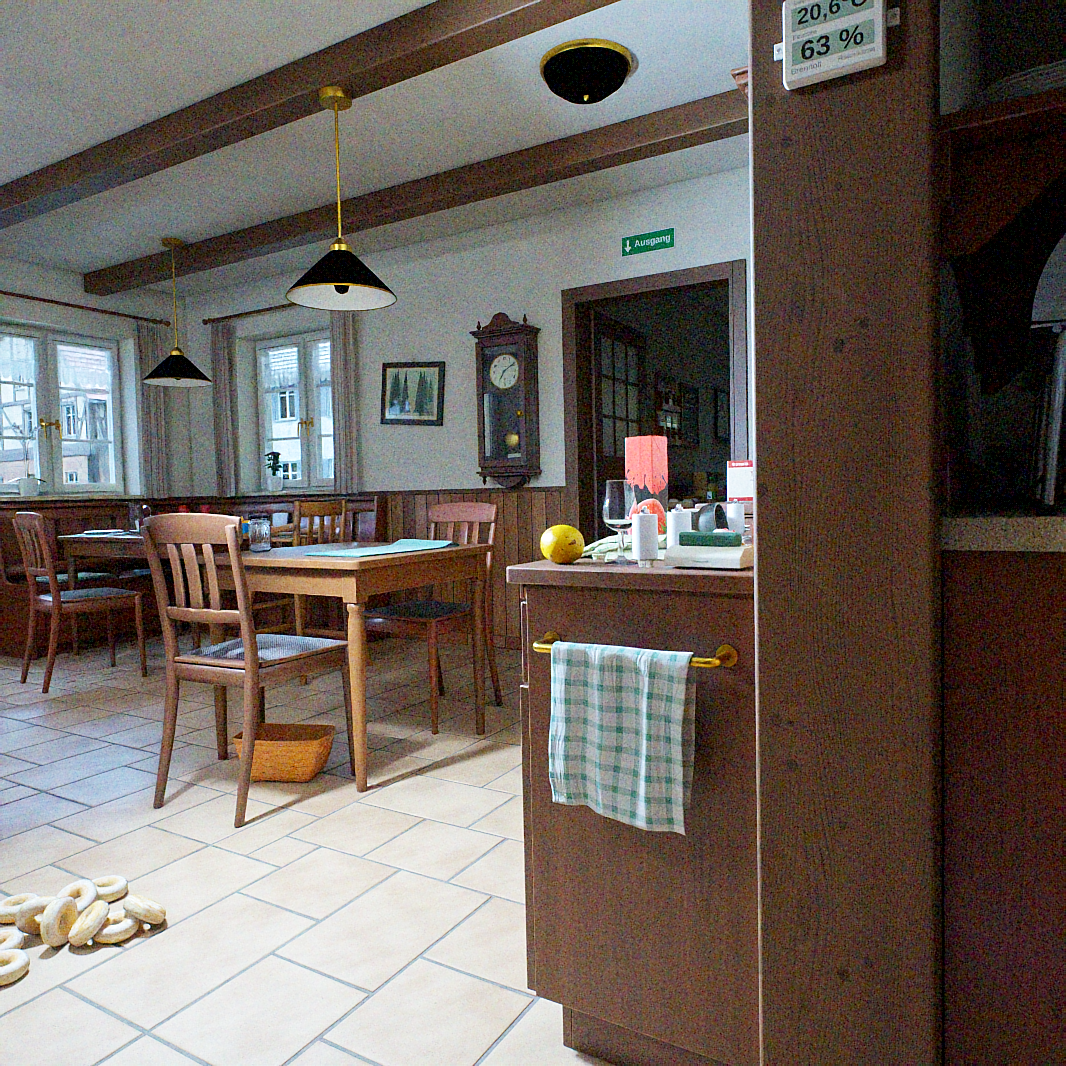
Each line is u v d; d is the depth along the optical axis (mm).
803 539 963
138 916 1733
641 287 4289
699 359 6845
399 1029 1411
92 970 1612
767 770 999
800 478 962
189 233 4794
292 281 5655
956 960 1016
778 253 963
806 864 980
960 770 1004
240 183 4055
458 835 2209
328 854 2110
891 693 921
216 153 3698
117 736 3222
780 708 987
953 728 1006
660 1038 1243
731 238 4044
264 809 2426
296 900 1872
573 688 1208
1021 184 1058
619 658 1168
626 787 1171
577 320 4531
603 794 1187
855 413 927
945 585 1003
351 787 2593
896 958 932
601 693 1181
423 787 2578
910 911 921
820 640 959
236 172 3918
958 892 1012
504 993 1506
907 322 894
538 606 1320
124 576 5385
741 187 4006
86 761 2918
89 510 5575
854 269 920
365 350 5335
